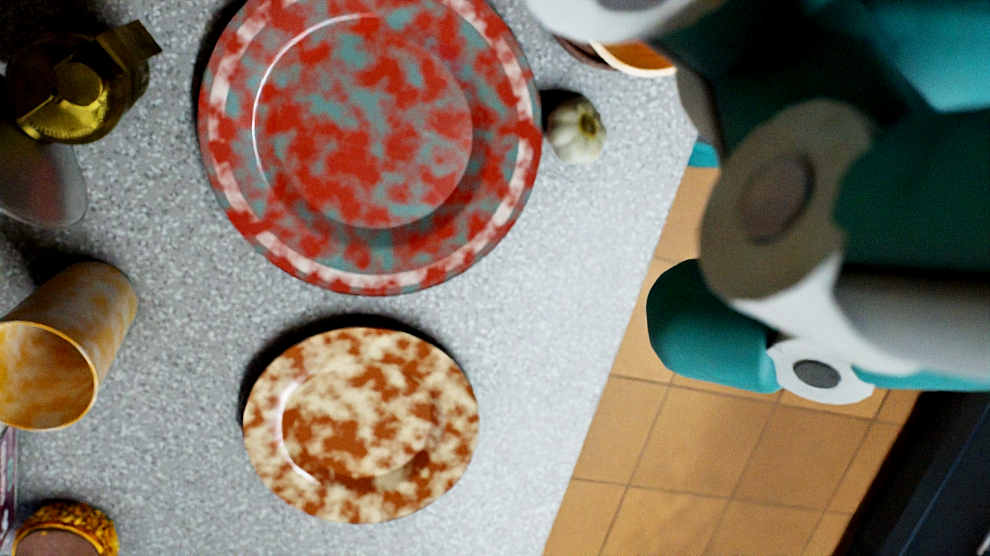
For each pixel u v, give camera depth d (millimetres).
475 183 554
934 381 99
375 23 499
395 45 513
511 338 627
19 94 408
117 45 406
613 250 607
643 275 621
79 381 512
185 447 623
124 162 522
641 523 1955
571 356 643
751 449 1908
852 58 63
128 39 419
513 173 550
